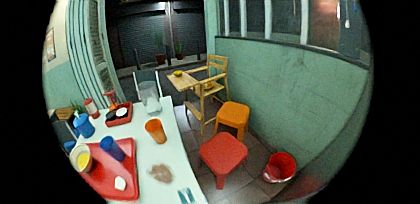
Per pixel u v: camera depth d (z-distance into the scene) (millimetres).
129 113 484
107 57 973
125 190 124
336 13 934
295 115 570
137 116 510
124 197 93
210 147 603
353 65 187
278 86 706
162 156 304
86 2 442
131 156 270
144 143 349
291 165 471
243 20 950
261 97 895
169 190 179
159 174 230
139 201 106
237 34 4455
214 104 1721
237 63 1155
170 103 645
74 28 447
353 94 183
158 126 390
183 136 1126
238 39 1051
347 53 217
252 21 3478
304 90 504
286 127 643
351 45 185
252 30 3602
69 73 651
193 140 1072
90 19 593
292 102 596
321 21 1365
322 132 348
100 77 772
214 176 654
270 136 809
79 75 596
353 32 155
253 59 917
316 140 377
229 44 1221
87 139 248
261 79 867
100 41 826
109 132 354
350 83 208
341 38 237
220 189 518
